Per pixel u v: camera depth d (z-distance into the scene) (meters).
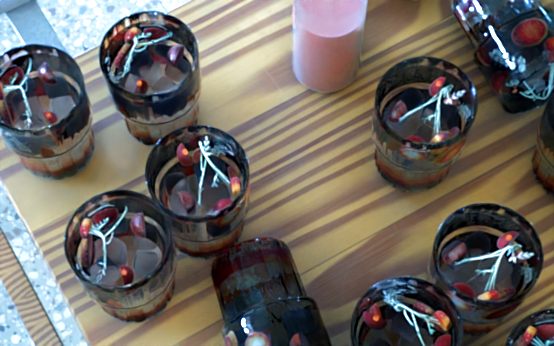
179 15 1.155
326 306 1.028
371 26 1.148
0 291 1.987
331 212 1.065
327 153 1.090
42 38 1.271
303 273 1.041
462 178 1.079
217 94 1.117
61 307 1.974
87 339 1.019
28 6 1.288
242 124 1.104
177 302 1.030
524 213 1.064
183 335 1.018
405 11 1.155
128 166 1.086
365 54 1.135
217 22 1.151
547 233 1.055
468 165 1.084
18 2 1.273
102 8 2.223
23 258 2.012
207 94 1.117
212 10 1.157
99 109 1.111
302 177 1.080
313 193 1.073
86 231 0.942
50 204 1.070
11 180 1.081
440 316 0.909
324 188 1.075
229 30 1.147
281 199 1.071
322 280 1.038
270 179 1.079
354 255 1.048
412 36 1.143
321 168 1.084
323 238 1.055
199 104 1.113
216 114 1.108
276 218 1.063
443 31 1.145
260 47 1.139
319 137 1.097
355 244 1.052
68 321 1.964
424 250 1.049
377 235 1.055
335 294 1.032
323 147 1.093
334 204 1.068
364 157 1.088
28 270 2.003
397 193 1.073
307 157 1.089
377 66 1.129
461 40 1.140
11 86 0.984
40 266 2.005
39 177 1.082
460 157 1.088
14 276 1.085
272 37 1.144
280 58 1.134
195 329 1.020
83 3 2.227
